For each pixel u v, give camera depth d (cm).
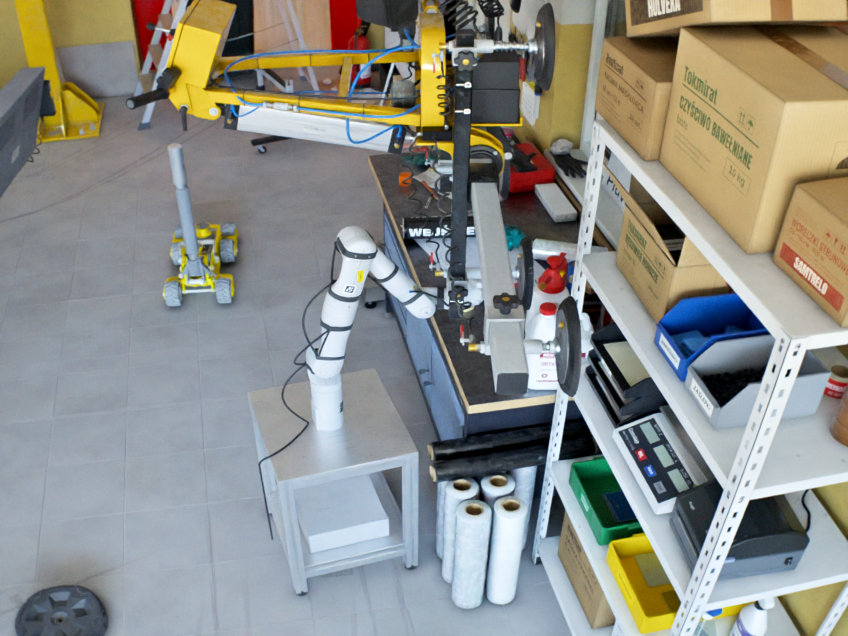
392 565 324.0
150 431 378.8
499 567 295.6
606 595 252.8
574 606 295.8
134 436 376.1
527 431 299.9
